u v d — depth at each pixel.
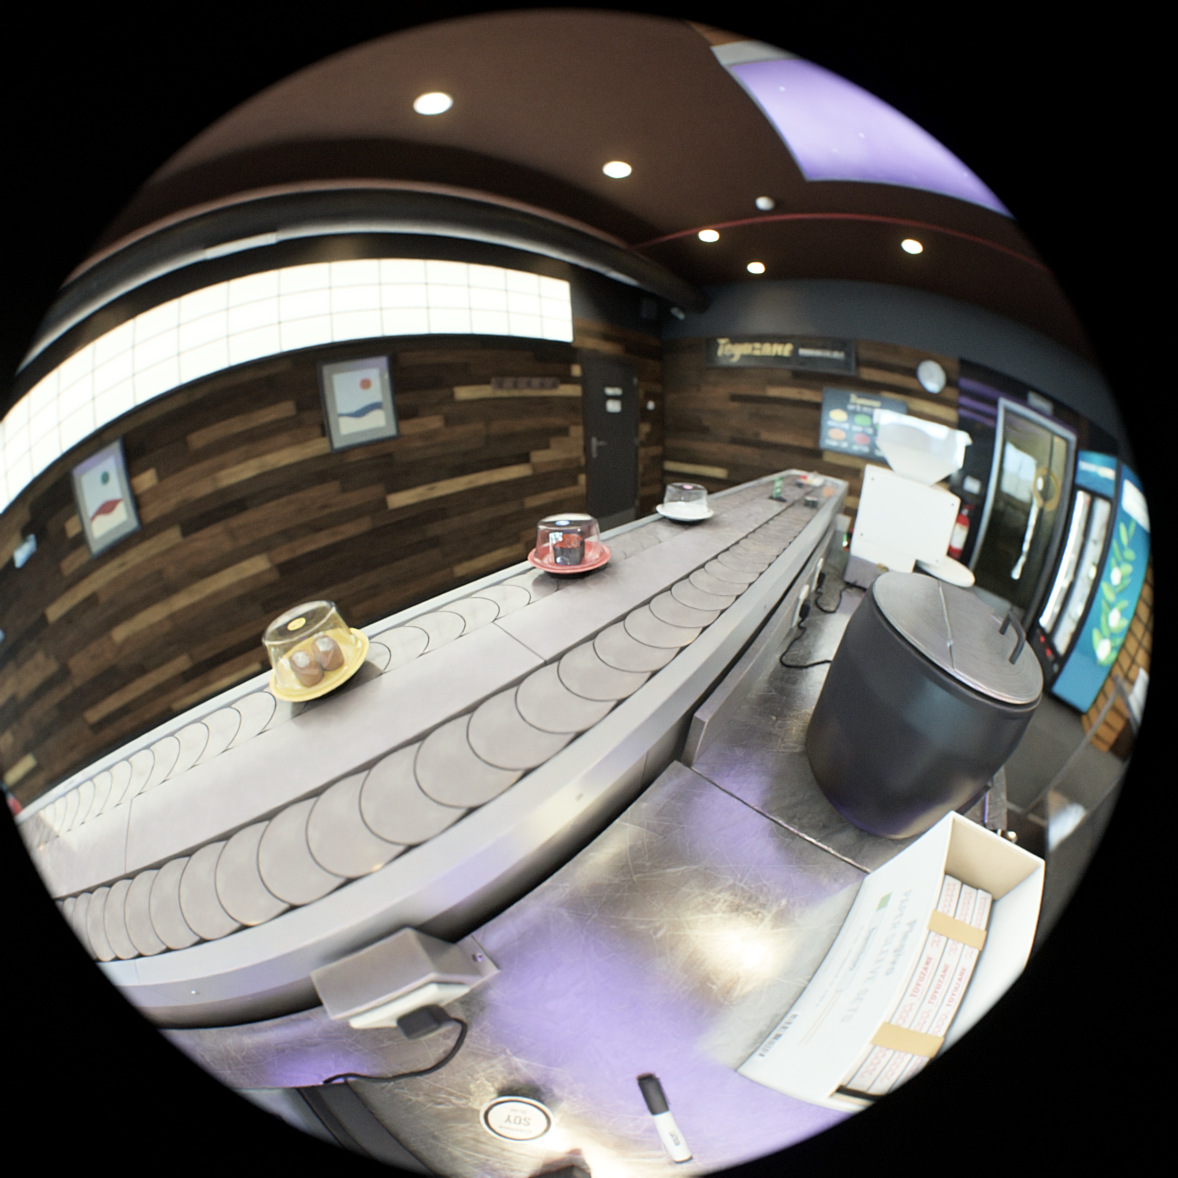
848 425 2.301
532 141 0.671
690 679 0.360
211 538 1.394
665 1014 0.154
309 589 1.974
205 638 1.494
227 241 0.451
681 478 4.070
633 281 2.143
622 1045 0.129
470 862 0.202
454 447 2.366
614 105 0.391
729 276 2.268
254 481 1.499
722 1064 0.085
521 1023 0.155
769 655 0.596
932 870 0.109
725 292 2.524
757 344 2.600
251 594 1.686
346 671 0.365
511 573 0.616
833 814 0.327
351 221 0.817
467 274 1.755
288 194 0.470
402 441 2.087
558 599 0.522
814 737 0.403
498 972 0.206
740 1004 0.144
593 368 2.893
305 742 0.283
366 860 0.189
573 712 0.329
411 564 2.468
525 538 3.130
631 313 2.935
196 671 1.468
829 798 0.344
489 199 1.188
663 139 0.603
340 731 0.301
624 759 0.313
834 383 2.230
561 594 0.535
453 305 1.830
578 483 3.333
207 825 0.169
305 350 1.349
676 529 0.797
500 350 2.272
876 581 0.346
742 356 2.787
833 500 1.104
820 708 0.403
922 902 0.093
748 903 0.243
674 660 0.379
